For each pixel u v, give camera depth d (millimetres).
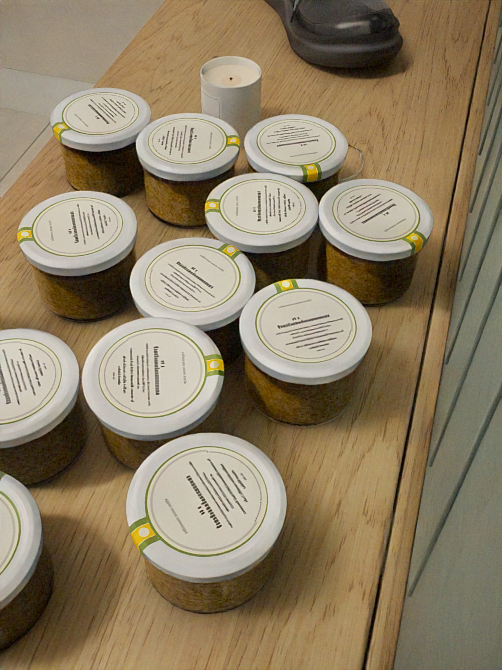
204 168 584
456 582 204
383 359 543
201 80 679
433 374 536
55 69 1504
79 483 472
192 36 856
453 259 617
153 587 428
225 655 404
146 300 488
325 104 766
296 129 621
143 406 432
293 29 823
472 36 866
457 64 824
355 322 479
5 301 576
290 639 410
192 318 478
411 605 386
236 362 539
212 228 543
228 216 546
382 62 787
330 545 447
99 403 432
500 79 607
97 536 449
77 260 512
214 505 391
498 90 614
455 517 304
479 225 510
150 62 816
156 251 520
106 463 482
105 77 794
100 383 441
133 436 426
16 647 405
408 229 540
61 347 460
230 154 596
